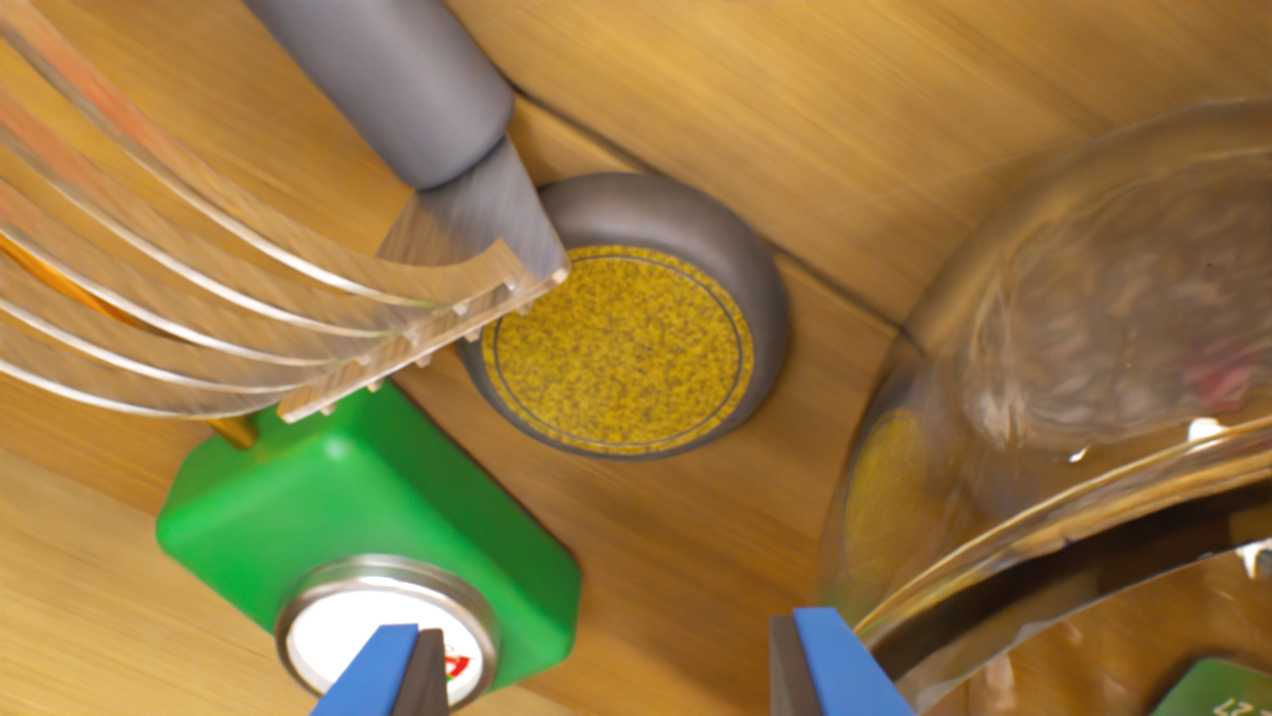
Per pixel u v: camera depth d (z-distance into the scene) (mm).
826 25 228
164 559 362
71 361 162
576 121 242
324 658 289
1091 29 226
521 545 290
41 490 354
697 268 238
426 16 214
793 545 304
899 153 242
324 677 293
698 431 261
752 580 312
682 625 323
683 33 230
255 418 281
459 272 175
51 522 350
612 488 297
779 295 248
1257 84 230
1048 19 225
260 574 279
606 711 346
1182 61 228
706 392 255
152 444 297
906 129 239
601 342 249
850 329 266
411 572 271
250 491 266
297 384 181
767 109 238
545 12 229
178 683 343
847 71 232
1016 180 244
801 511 298
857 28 228
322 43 209
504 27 231
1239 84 230
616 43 232
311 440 260
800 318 265
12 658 323
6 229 139
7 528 343
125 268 150
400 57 212
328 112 244
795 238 254
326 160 250
